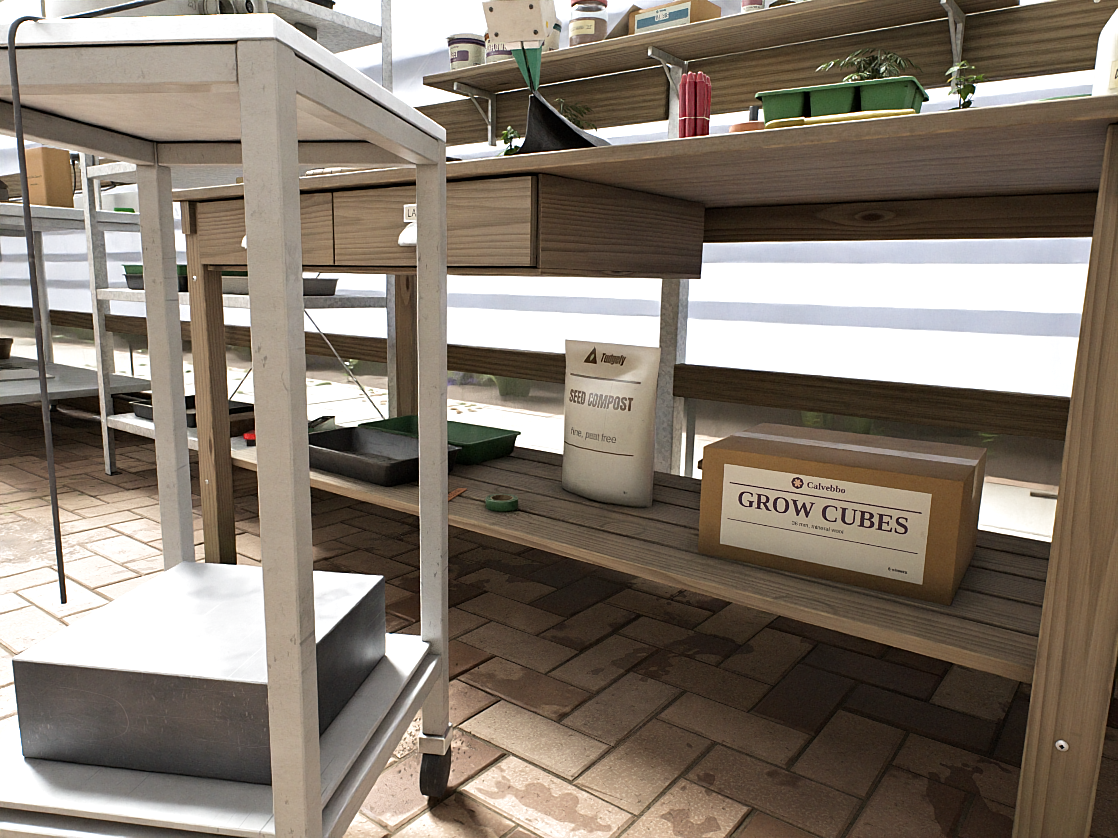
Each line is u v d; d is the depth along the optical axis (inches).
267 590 23.93
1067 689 32.76
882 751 46.83
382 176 51.93
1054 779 33.48
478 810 40.89
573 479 61.92
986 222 53.44
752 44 64.15
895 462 44.86
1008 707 52.23
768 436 51.78
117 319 140.15
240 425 94.49
